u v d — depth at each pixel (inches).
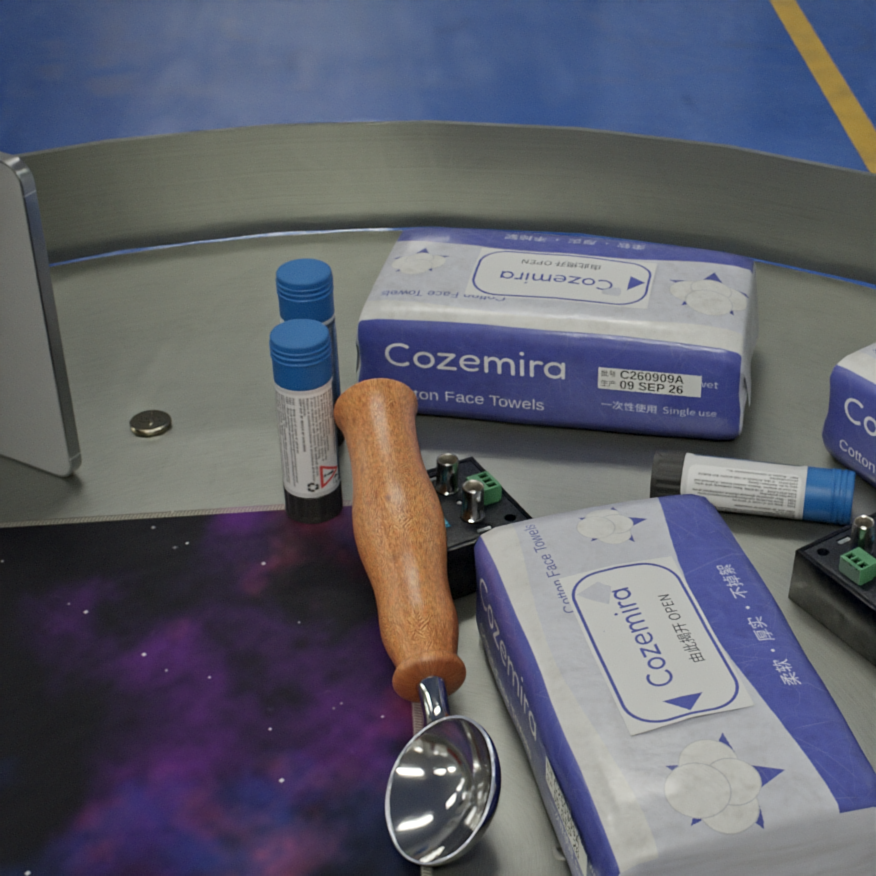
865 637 29.15
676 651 25.40
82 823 25.29
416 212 41.58
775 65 122.33
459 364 33.74
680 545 27.67
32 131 107.25
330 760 26.60
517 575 26.94
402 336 33.53
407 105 113.39
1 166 29.05
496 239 35.93
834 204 39.92
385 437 29.58
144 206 39.74
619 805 23.06
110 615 29.13
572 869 24.49
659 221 41.41
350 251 40.28
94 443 33.38
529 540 27.69
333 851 25.10
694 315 33.81
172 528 31.17
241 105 112.06
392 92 115.01
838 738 24.30
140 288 38.38
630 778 23.41
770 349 37.58
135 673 27.99
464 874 24.98
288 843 25.18
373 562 27.95
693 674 24.99
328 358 30.08
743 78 120.07
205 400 34.81
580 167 41.02
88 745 26.60
